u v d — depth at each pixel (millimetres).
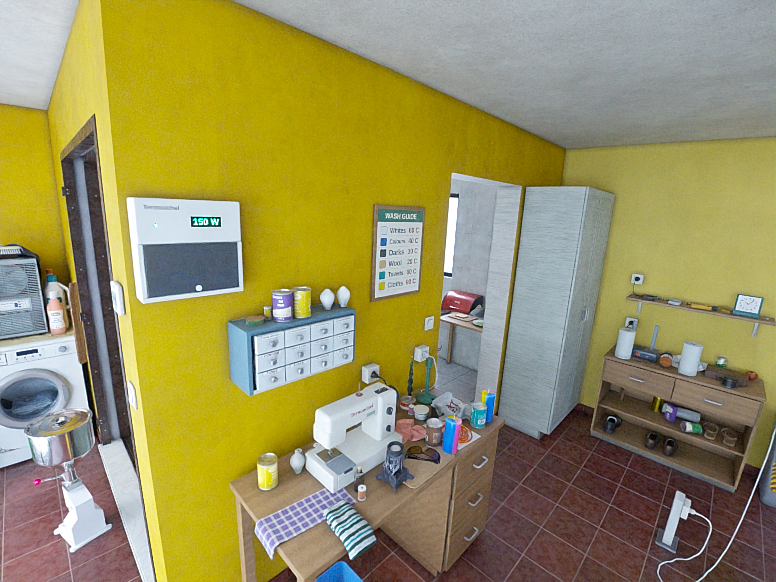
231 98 1167
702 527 2141
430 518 1770
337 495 1333
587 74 1553
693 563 1903
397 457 1365
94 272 2395
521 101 1982
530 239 2820
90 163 2255
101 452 2524
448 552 1738
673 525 1972
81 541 1847
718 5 988
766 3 956
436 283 2188
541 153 2906
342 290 1537
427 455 1524
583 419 3311
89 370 2567
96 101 1073
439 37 1301
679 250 2774
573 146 3118
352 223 1632
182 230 1061
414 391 2235
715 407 2403
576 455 2795
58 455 1715
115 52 934
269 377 1263
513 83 1718
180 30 1029
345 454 1455
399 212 1820
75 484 1864
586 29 1180
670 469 2662
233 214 1160
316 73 1366
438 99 1892
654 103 1866
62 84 1687
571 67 1492
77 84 1325
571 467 2655
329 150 1473
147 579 1671
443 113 1942
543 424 2933
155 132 1035
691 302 2761
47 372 2385
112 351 2533
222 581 1483
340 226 1587
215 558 1439
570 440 2985
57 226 2750
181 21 1026
